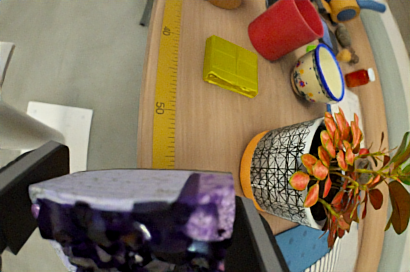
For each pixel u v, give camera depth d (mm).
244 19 275
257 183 197
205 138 217
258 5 302
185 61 213
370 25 521
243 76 236
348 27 597
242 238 53
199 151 212
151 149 185
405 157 102
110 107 953
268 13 231
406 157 100
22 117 355
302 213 150
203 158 214
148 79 189
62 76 815
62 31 805
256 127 260
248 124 253
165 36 201
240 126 246
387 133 496
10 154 639
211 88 228
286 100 304
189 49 217
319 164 136
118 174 58
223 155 228
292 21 205
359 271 498
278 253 50
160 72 195
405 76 430
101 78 933
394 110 478
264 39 253
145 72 192
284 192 163
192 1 226
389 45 467
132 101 1020
